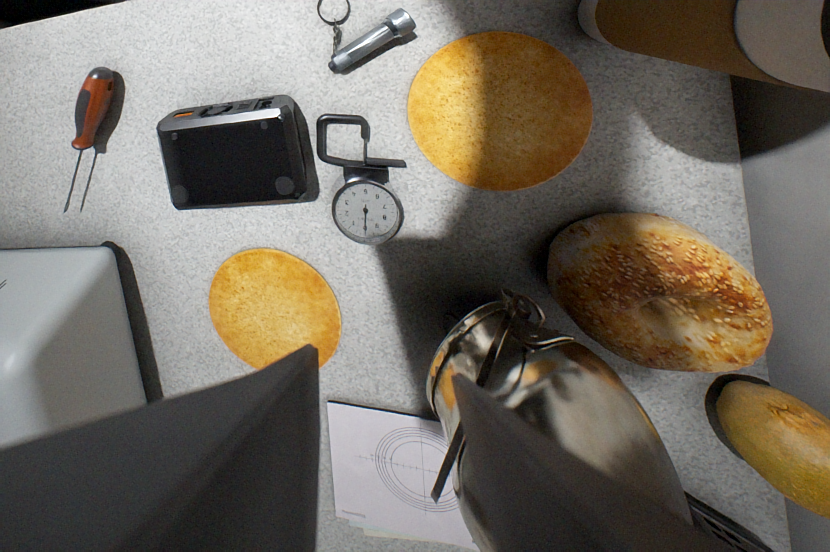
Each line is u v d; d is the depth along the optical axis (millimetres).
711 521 169
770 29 95
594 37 168
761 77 105
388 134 200
